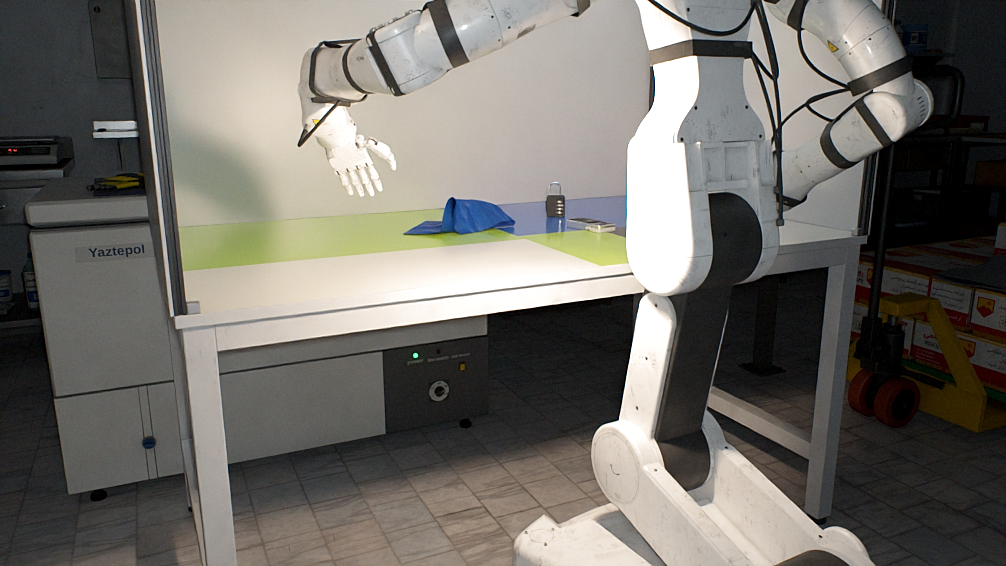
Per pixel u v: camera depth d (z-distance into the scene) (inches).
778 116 47.11
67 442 83.24
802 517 48.90
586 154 99.92
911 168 205.35
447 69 43.42
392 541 79.11
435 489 89.47
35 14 137.30
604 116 99.90
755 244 47.08
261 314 50.25
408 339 97.98
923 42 221.84
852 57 48.37
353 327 53.69
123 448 85.88
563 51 95.26
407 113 88.10
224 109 79.36
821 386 79.15
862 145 50.75
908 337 114.37
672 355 49.57
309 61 50.22
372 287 54.97
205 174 79.88
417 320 55.77
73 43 140.70
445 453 98.41
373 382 97.18
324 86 49.11
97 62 137.54
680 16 44.36
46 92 140.54
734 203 47.47
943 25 237.04
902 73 47.57
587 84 97.77
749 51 46.49
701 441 53.60
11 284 138.70
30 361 132.47
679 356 49.75
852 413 110.48
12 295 139.06
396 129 87.92
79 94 142.83
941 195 215.15
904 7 228.32
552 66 95.03
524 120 94.90
